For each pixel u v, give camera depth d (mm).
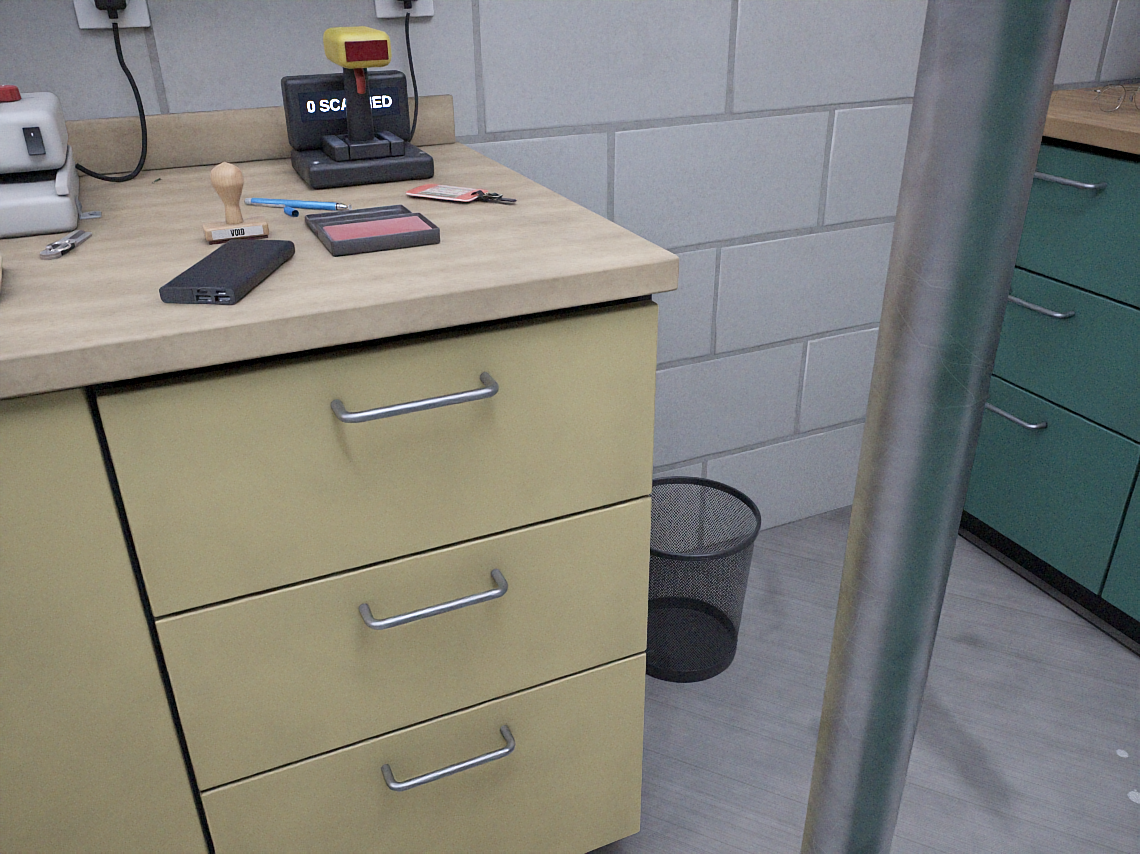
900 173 1849
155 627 883
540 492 978
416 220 984
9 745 849
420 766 1068
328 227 962
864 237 1878
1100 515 1704
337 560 911
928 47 178
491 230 999
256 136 1320
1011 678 1685
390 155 1199
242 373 798
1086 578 1759
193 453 808
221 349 766
